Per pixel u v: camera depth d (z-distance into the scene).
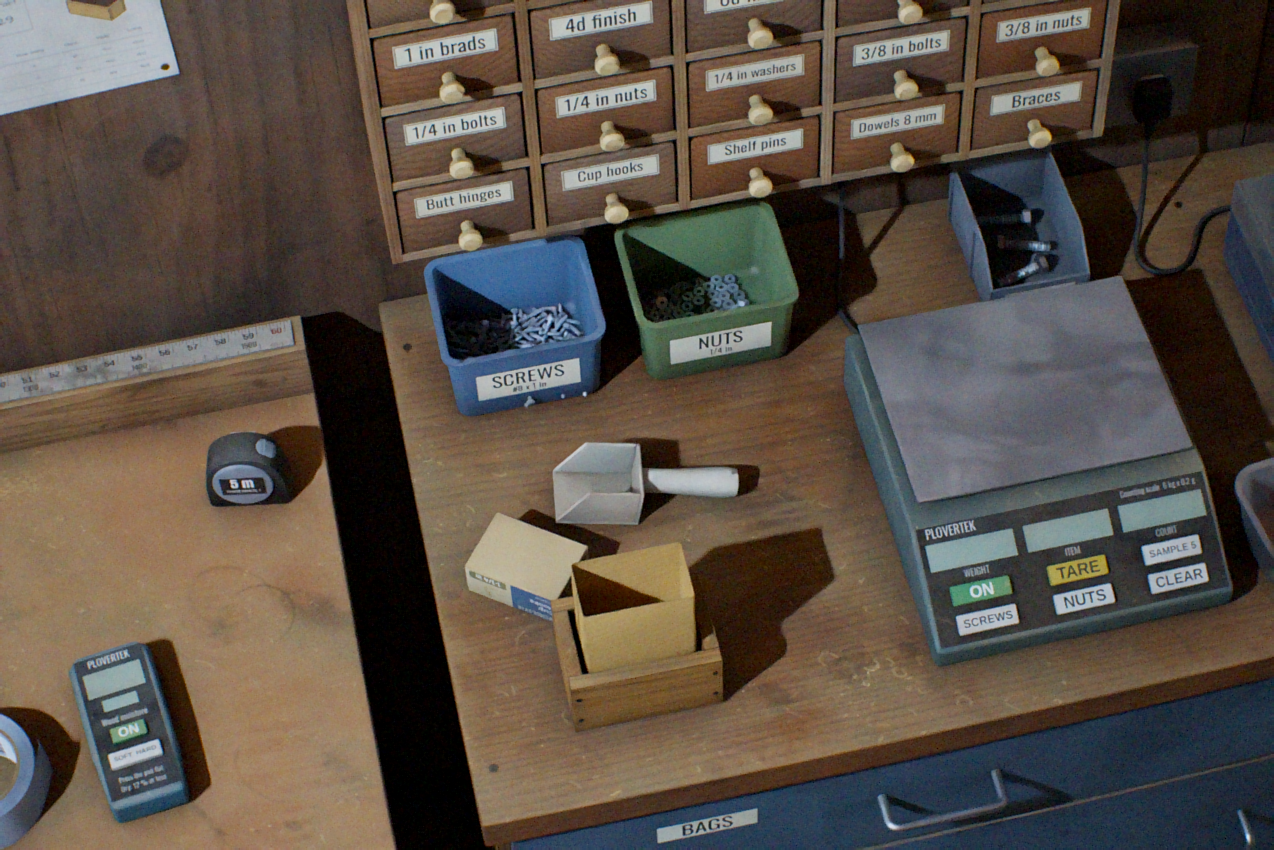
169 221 2.226
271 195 2.229
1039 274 2.355
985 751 2.150
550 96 1.978
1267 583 2.149
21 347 2.307
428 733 2.955
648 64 1.973
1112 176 2.431
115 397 2.274
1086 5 2.022
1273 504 2.185
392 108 1.951
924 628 2.120
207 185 2.202
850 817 2.188
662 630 2.028
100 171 2.160
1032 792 2.227
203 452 2.293
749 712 2.093
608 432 2.267
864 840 2.227
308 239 2.282
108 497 2.266
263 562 2.220
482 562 2.146
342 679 2.146
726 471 2.205
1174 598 2.111
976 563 2.106
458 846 3.040
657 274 2.346
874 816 2.196
